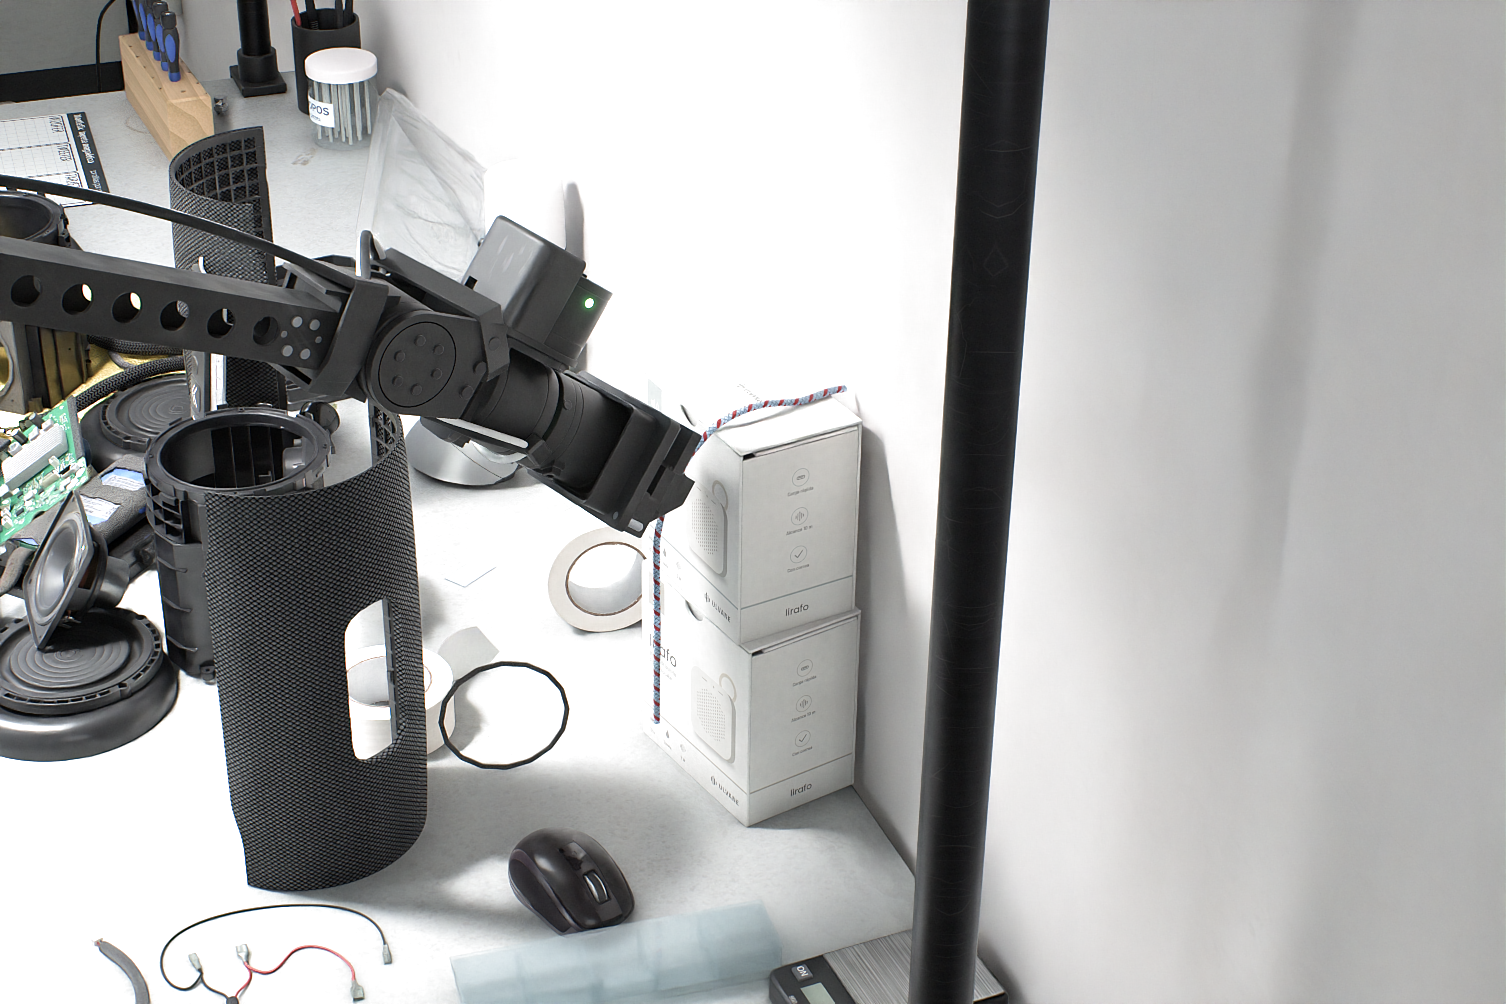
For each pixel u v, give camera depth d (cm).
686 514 156.7
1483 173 92.4
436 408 134.9
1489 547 96.0
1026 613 137.2
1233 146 108.5
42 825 160.4
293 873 154.3
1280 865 115.5
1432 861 103.5
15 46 454.2
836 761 163.5
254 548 142.4
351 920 152.9
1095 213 121.6
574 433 141.9
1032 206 101.9
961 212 102.0
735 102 167.0
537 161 206.3
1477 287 93.9
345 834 153.6
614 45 190.2
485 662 175.7
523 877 153.0
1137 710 126.5
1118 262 120.2
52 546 175.9
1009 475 108.1
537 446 139.9
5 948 150.3
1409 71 95.6
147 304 122.5
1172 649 121.8
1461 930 102.3
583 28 197.1
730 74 167.0
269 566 142.9
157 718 170.0
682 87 176.8
